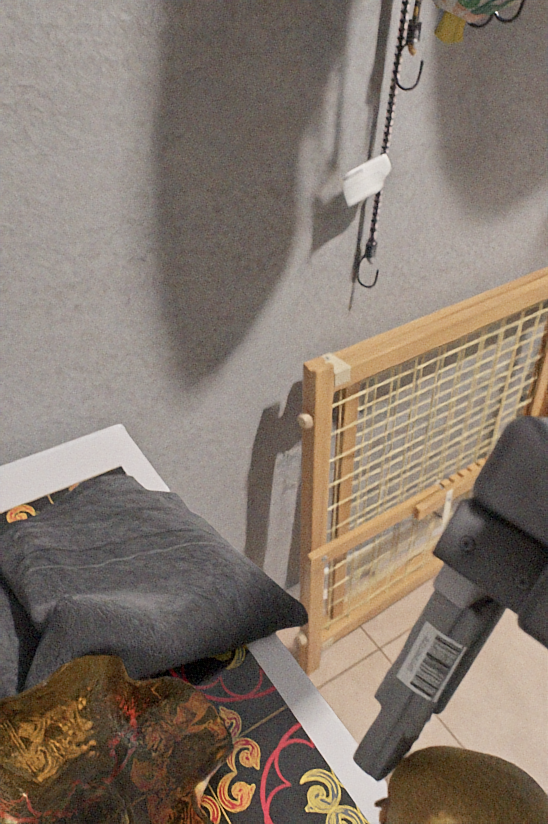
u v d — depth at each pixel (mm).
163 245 724
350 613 1303
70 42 562
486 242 1054
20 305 669
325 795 487
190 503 1000
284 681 556
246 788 488
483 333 1203
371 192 807
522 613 162
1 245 625
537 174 1030
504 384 1265
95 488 670
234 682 550
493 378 1234
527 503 182
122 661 521
